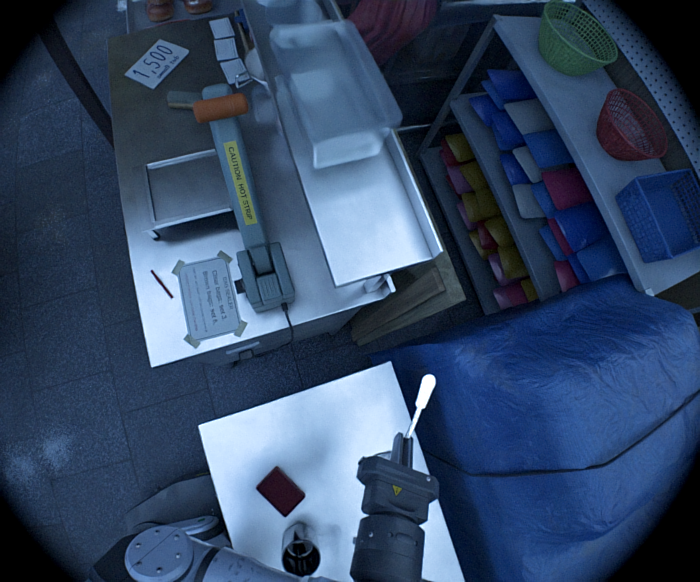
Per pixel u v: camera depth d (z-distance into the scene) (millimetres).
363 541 396
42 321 1460
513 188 1364
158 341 721
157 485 1364
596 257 1153
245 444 792
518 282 1644
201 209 746
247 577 361
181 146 843
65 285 1515
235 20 938
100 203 1637
